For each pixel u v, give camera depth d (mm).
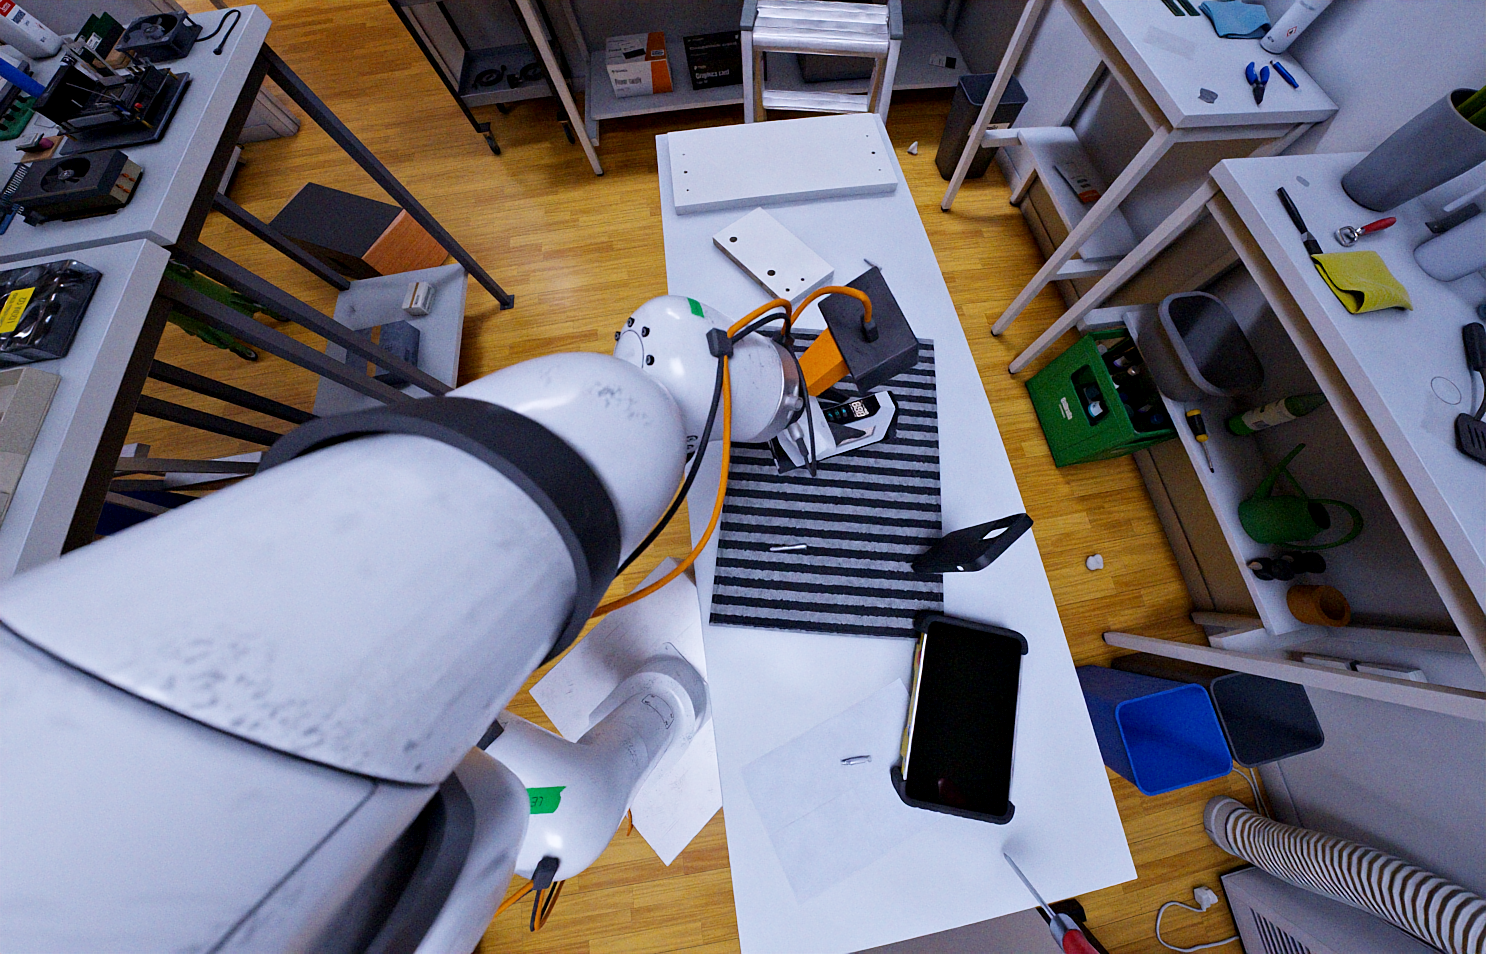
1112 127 1200
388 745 56
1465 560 483
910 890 372
